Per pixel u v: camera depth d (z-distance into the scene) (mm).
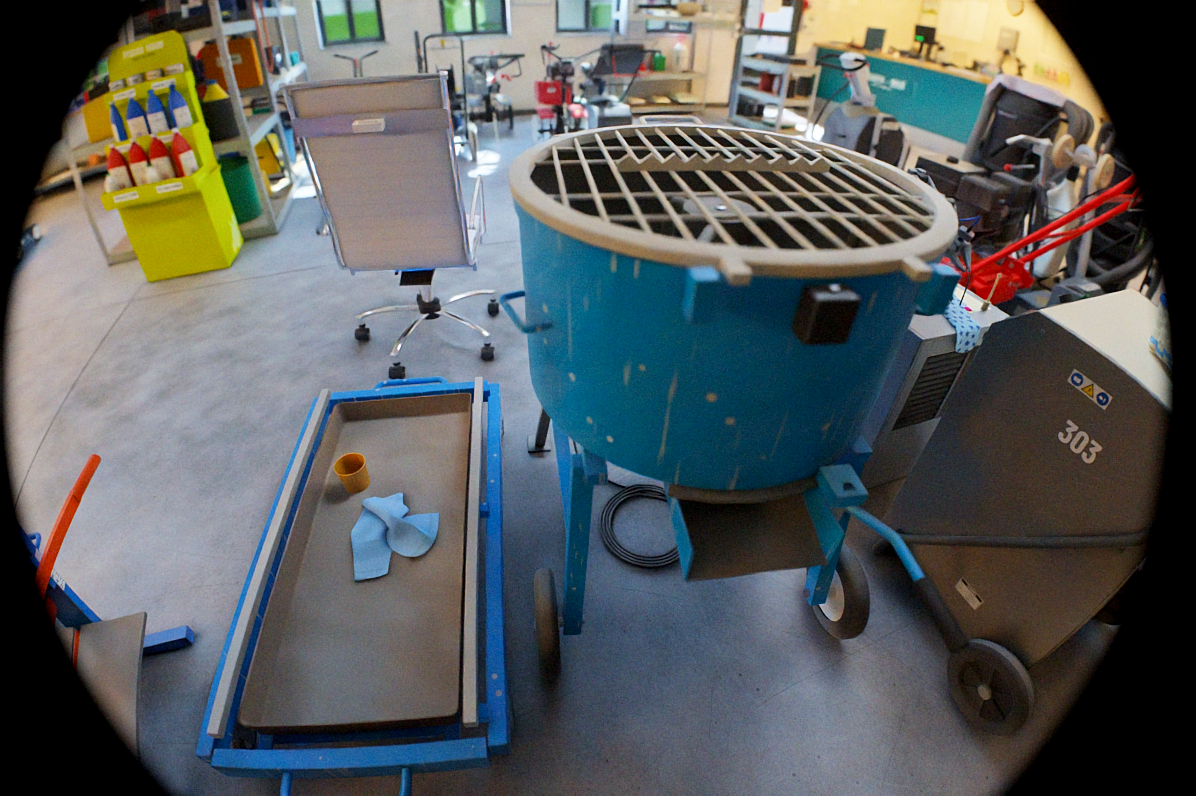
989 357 1014
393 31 5453
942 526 1201
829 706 1135
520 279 2823
